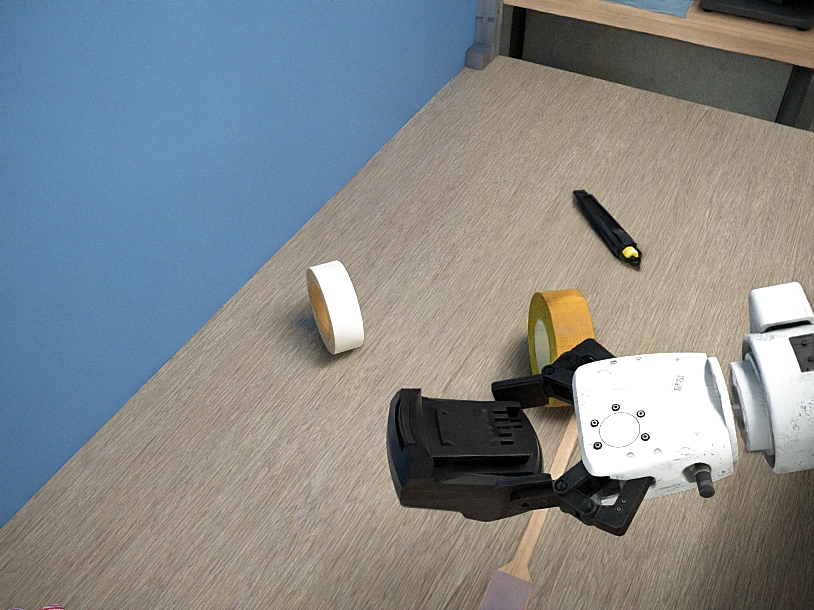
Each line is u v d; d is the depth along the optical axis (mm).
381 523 886
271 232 1180
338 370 1046
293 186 1193
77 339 892
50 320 846
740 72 2498
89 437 965
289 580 838
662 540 869
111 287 914
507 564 841
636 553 858
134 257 932
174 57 882
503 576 831
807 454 529
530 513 894
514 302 1135
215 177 1019
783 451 529
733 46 1897
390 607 817
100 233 870
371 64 1280
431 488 573
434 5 1410
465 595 826
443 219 1269
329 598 824
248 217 1114
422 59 1439
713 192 1318
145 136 883
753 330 593
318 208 1281
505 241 1230
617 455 553
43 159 769
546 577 839
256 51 1008
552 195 1313
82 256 857
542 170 1363
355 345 1030
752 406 543
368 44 1250
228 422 986
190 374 1042
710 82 2561
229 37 953
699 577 837
